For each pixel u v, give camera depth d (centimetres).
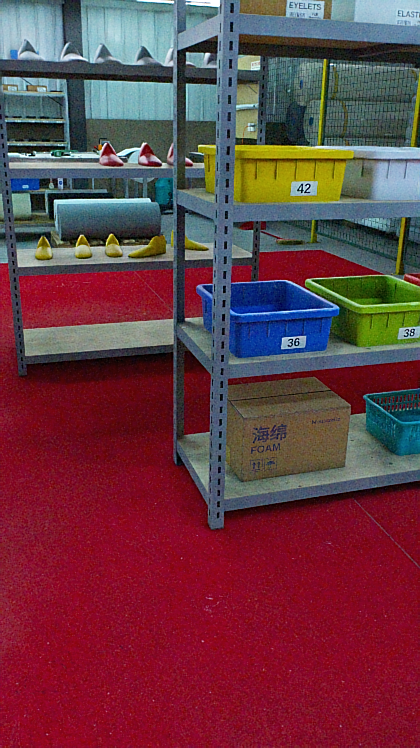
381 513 204.0
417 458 217.7
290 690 139.2
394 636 154.6
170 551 183.9
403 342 196.6
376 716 133.4
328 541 189.6
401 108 820.1
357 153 178.9
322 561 180.8
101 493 212.2
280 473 204.3
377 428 229.0
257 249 322.8
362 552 185.0
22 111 867.3
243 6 156.6
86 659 146.3
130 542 187.6
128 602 164.0
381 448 224.1
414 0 168.1
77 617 158.7
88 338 333.5
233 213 162.9
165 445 244.8
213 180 186.8
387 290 225.9
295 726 130.9
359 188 183.5
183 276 211.4
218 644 151.2
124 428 257.9
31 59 275.3
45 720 131.2
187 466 216.1
